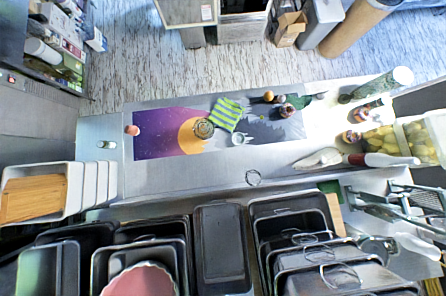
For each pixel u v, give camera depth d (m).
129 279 0.424
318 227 0.485
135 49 1.813
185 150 0.762
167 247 0.474
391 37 1.884
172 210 0.713
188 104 0.806
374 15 1.252
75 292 0.513
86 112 1.670
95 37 1.605
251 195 0.729
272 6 1.944
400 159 0.520
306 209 0.482
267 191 0.733
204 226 0.576
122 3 1.926
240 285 0.517
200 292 0.497
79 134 0.768
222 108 0.792
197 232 0.550
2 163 0.948
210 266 0.550
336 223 0.586
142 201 0.625
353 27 1.399
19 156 1.032
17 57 1.052
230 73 1.773
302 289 0.260
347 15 1.400
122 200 0.676
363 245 0.563
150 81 1.743
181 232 0.530
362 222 0.714
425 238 0.705
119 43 1.825
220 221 0.580
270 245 0.388
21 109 1.075
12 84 1.043
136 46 1.821
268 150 0.768
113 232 0.522
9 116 1.008
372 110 0.807
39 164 0.499
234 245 0.564
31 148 1.103
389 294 0.236
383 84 0.708
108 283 0.415
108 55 1.795
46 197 0.435
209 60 1.799
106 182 0.657
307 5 1.953
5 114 0.990
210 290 0.509
